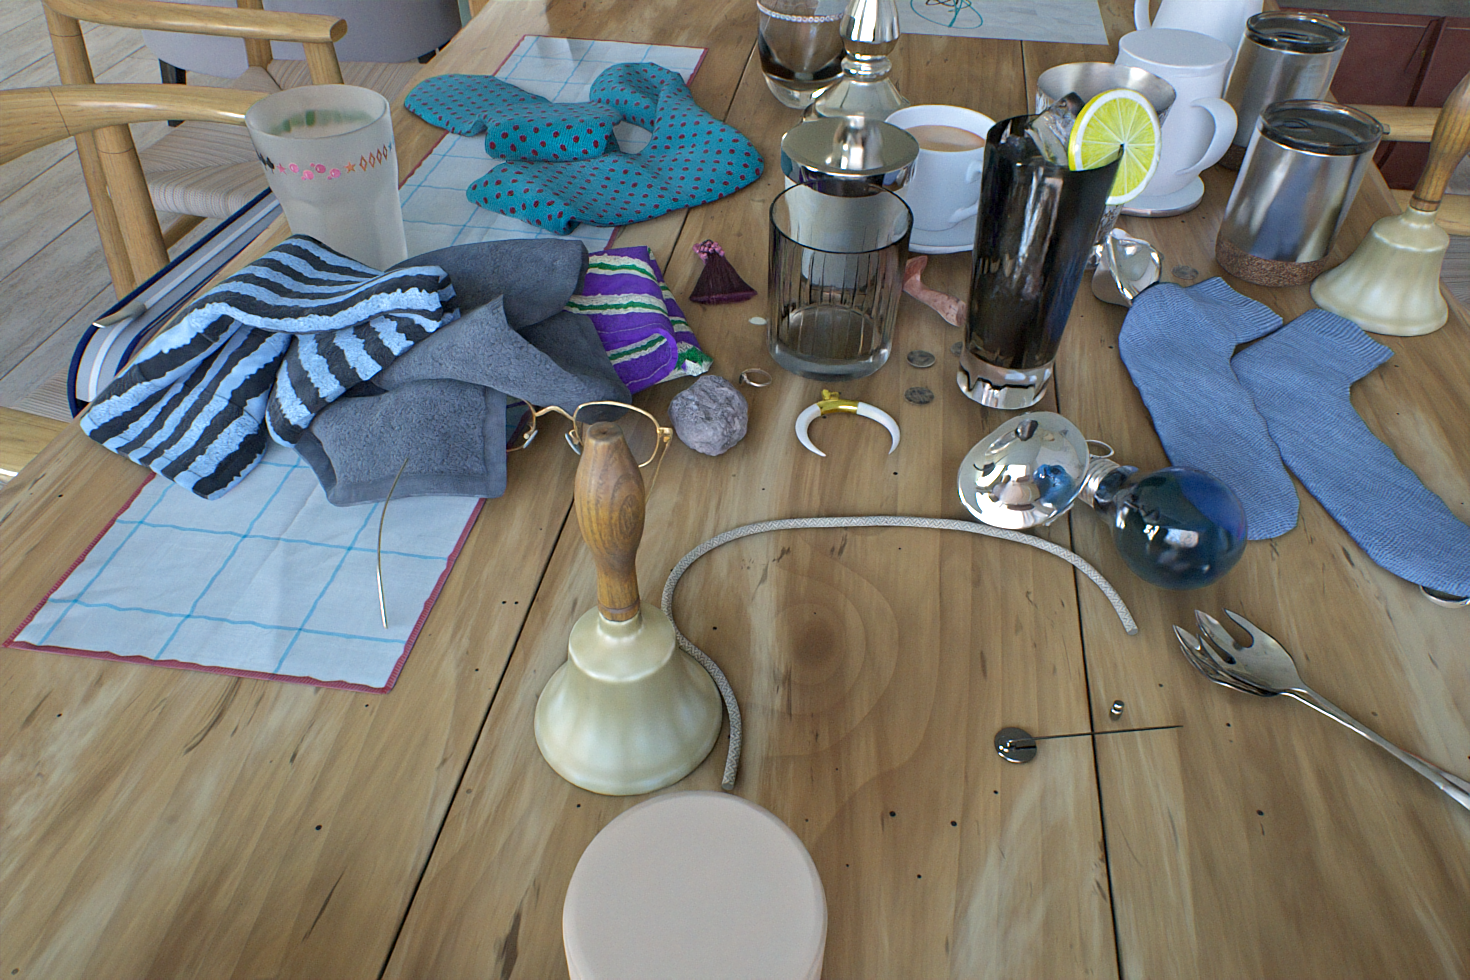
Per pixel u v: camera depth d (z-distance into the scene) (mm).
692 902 330
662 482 605
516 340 564
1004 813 453
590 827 445
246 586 540
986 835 445
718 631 524
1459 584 537
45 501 586
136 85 1145
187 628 520
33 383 1943
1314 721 489
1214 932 416
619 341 665
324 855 435
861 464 618
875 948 409
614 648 439
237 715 484
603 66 1053
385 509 537
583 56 1072
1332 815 454
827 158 684
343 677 499
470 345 570
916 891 426
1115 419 652
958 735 481
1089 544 572
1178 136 803
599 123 858
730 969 316
